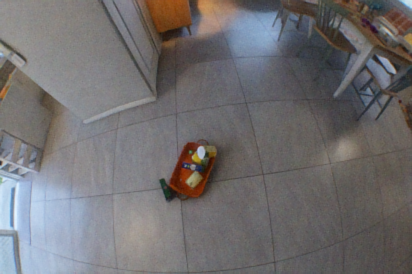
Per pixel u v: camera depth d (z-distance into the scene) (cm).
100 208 115.3
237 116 120.3
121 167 121.8
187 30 162.7
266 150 110.8
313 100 116.8
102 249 106.3
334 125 108.8
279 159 108.0
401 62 45.4
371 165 95.1
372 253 76.5
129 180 117.9
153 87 127.8
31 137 125.3
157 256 101.1
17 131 100.9
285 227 96.1
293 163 106.0
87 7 42.0
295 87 122.0
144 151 122.5
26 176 144.4
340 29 147.1
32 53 46.5
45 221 120.4
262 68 131.1
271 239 95.4
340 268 80.7
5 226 133.1
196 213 105.9
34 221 123.0
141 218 109.3
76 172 128.0
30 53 45.4
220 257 96.7
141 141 125.2
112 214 112.7
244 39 145.9
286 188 102.4
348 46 78.6
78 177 126.1
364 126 104.4
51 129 154.4
